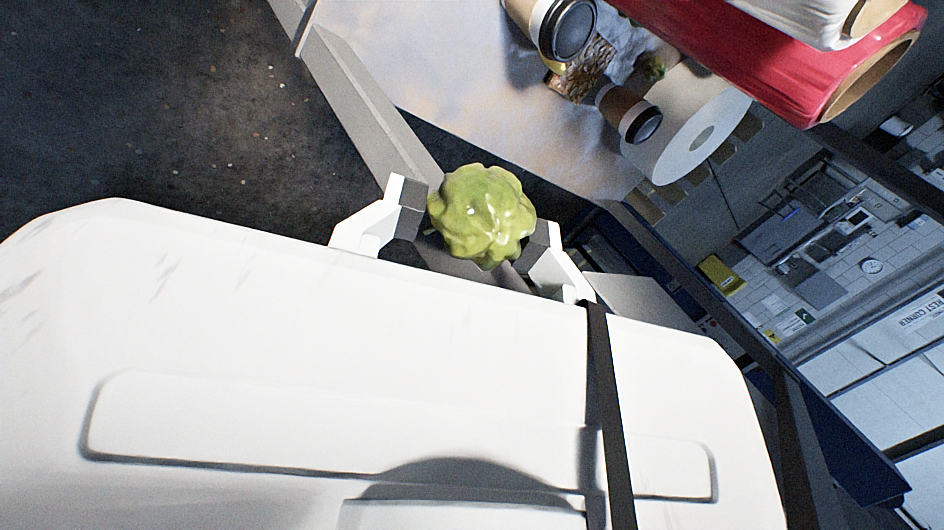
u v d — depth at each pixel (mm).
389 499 71
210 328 76
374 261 100
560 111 604
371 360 85
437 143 1471
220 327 77
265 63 956
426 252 231
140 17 776
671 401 111
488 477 82
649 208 1074
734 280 7391
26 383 60
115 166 954
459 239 126
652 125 584
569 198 2432
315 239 1516
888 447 6504
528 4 360
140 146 950
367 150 273
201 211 1168
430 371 88
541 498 82
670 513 91
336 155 1271
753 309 7749
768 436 457
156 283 77
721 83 642
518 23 387
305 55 338
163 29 808
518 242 135
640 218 2666
